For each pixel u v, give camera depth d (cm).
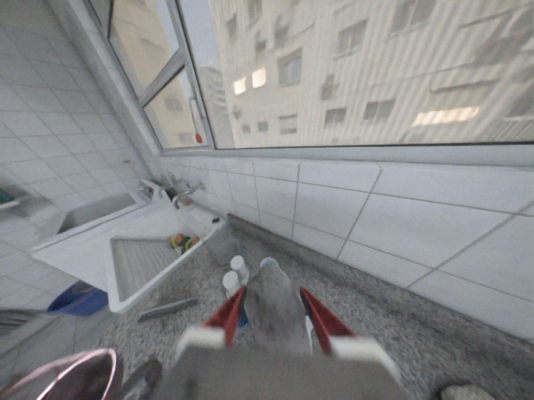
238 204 52.7
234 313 9.2
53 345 85.4
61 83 80.4
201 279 40.0
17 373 74.9
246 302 12.9
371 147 22.9
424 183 17.3
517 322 18.3
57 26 74.8
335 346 5.9
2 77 65.8
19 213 78.1
